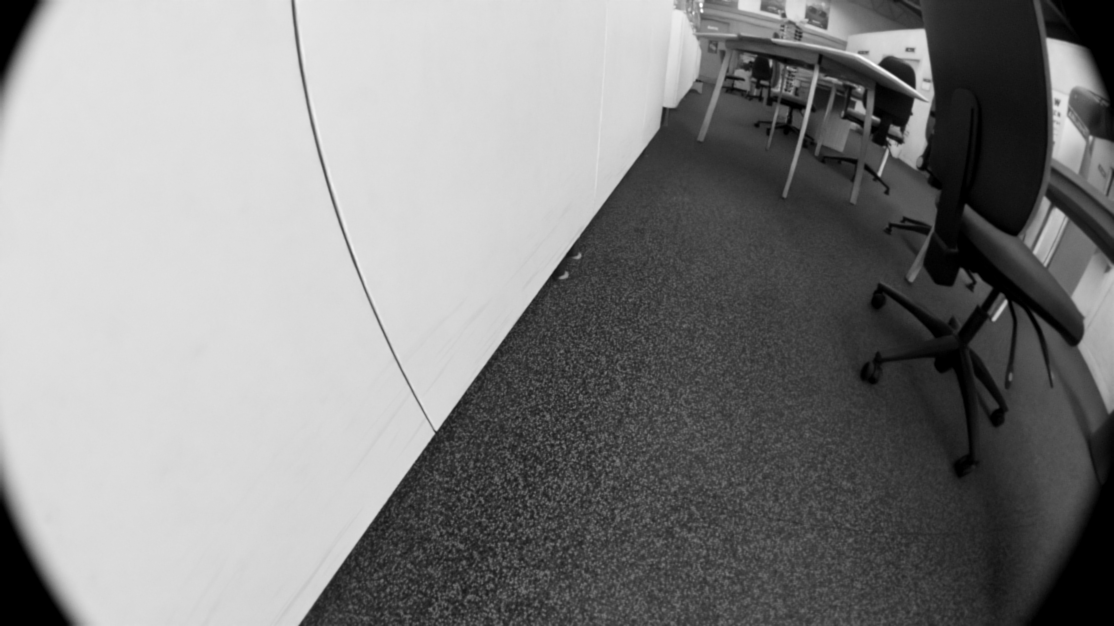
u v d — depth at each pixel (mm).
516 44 305
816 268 948
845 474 429
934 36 276
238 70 97
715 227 1123
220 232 118
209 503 114
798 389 593
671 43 2001
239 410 142
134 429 74
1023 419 316
